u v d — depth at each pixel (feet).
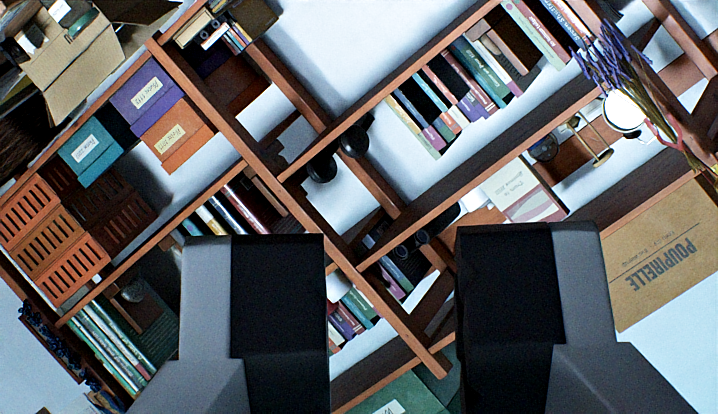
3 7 10.060
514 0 10.825
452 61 11.870
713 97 11.163
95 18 10.790
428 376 12.666
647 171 11.777
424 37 12.446
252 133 13.518
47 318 13.925
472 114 12.034
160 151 12.672
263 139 12.706
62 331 13.957
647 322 12.776
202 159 13.856
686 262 11.216
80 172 13.123
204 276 0.543
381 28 12.565
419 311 12.597
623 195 11.715
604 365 0.516
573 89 11.532
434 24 12.360
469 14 11.221
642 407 0.503
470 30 11.112
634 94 10.478
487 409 0.552
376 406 12.900
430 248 13.077
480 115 12.011
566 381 0.524
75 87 11.232
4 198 13.494
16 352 15.907
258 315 0.533
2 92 12.950
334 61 12.875
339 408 13.015
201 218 12.820
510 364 0.532
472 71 11.870
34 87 13.703
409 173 13.064
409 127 12.293
